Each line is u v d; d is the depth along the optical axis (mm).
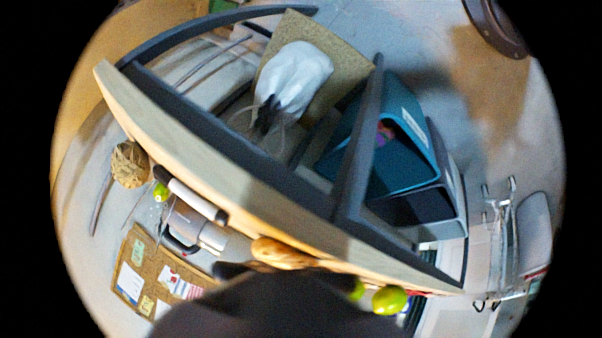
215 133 137
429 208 708
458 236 672
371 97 301
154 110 87
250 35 586
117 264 212
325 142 839
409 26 392
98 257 157
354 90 812
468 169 797
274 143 692
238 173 115
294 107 396
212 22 175
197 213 351
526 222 404
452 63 413
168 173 151
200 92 573
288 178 162
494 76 286
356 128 266
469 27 204
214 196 112
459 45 317
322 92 576
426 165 506
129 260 257
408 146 648
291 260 153
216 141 136
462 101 523
